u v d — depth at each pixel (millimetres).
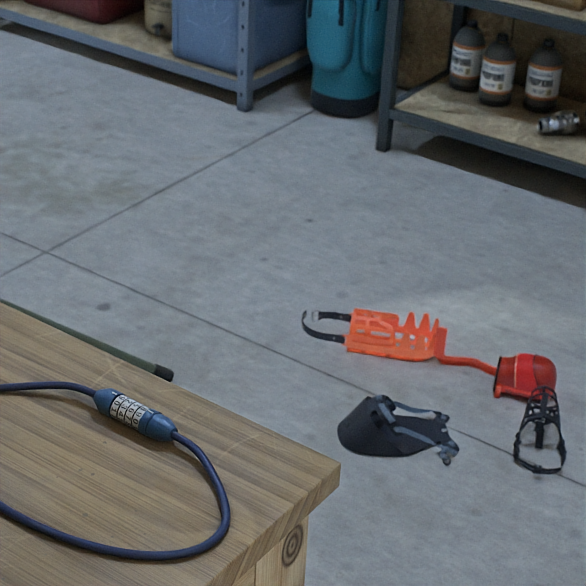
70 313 3023
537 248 3393
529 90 3798
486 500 2490
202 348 2915
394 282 3208
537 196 3665
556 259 3345
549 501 2495
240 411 2711
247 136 3951
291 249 3336
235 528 1127
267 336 2969
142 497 1158
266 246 3345
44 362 1339
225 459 1210
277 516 1143
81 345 1369
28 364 1334
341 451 2606
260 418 2693
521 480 2548
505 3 3454
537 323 3065
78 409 1270
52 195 3551
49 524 1122
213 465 1202
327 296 3136
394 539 2383
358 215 3519
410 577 2297
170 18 4349
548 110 3810
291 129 4011
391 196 3629
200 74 4161
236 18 4016
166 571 1077
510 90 3832
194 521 1133
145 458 1207
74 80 4295
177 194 3587
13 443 1219
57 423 1249
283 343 2946
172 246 3325
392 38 3698
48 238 3336
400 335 2995
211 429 1250
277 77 4201
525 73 4019
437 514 2449
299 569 1265
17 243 3307
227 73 4134
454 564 2331
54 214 3454
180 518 1135
